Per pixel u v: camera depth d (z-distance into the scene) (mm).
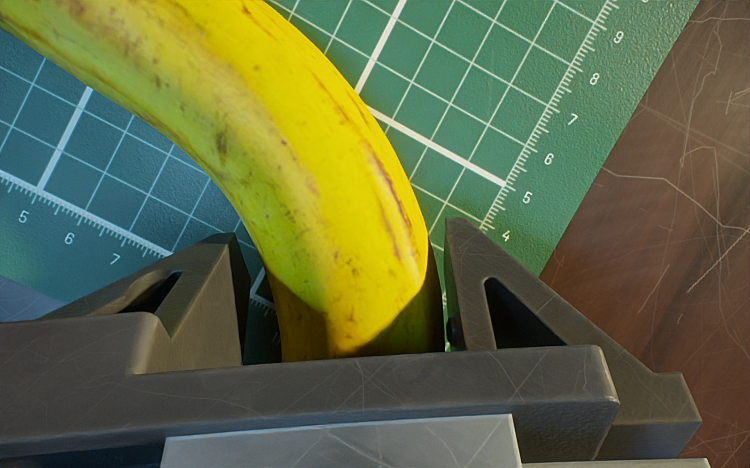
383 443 72
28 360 79
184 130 117
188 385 75
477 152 145
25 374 78
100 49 114
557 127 146
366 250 114
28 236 141
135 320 82
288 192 113
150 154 141
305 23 140
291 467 71
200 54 111
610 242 153
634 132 150
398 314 117
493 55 143
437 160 145
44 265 142
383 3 140
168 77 113
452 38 142
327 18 140
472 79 143
